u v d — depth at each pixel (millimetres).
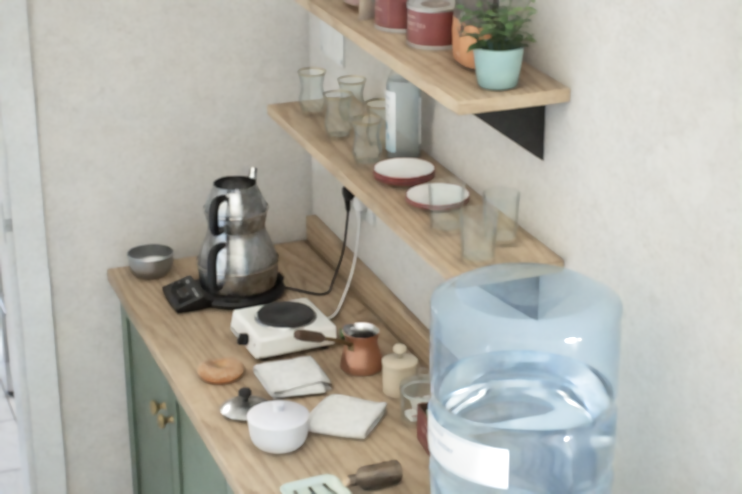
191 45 3629
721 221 2189
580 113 2527
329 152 3147
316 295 3562
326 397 3095
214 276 3407
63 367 3787
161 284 3623
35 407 3783
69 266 3706
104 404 3857
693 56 2198
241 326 3322
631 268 2442
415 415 3015
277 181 3817
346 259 3605
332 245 3684
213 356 3287
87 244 3703
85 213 3676
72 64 3548
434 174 2985
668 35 2250
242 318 3330
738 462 2233
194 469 3266
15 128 3540
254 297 3500
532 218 2741
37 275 3674
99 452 3896
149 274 3632
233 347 3324
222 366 3216
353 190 2991
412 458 2901
